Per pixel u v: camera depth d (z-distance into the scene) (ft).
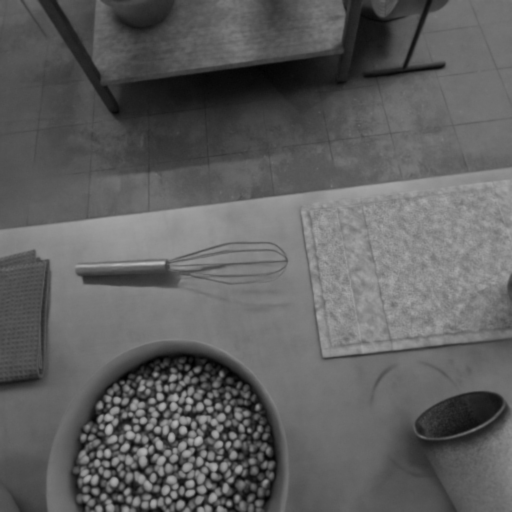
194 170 5.040
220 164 5.040
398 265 1.513
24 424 1.433
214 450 1.166
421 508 1.251
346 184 4.801
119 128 5.361
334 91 5.290
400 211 1.588
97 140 5.321
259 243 1.507
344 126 5.088
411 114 5.071
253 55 4.825
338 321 1.459
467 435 0.969
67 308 1.572
